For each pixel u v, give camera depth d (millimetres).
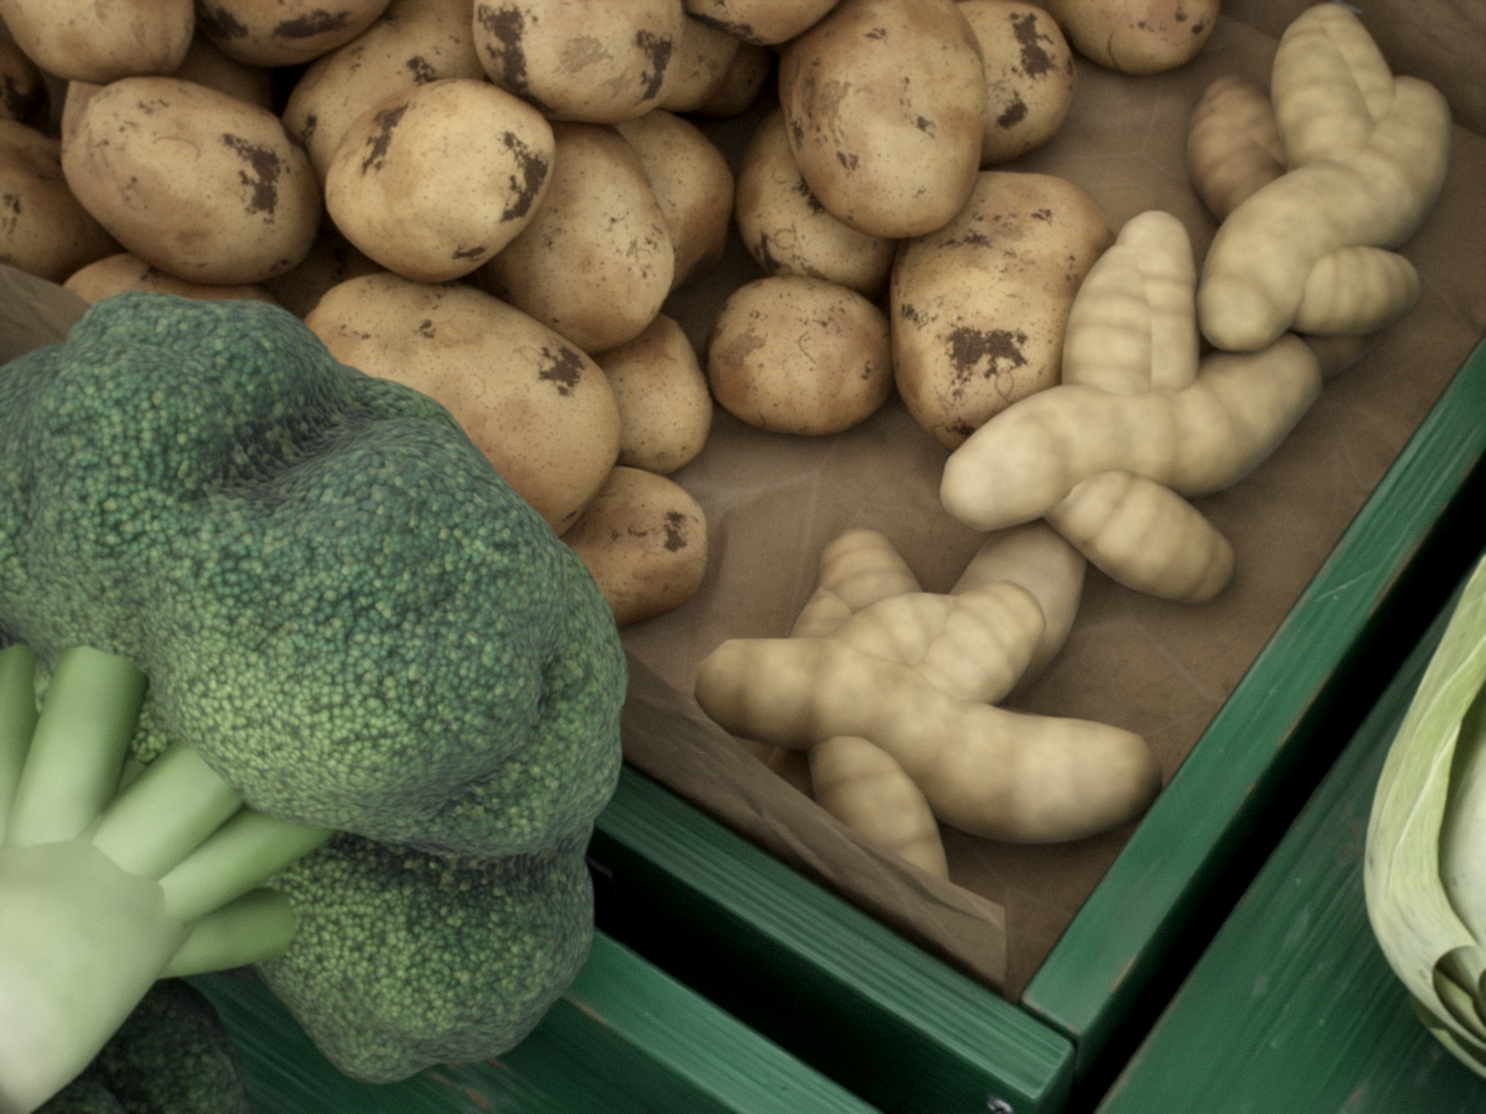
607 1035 613
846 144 713
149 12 702
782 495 758
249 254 709
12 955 492
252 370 519
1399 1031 638
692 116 830
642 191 722
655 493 720
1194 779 654
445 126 674
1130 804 667
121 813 516
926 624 676
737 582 744
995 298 727
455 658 498
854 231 755
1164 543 704
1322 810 670
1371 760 678
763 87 834
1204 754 657
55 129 838
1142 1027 752
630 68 699
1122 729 716
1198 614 733
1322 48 766
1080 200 753
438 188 670
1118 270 719
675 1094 618
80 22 698
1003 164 814
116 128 693
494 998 550
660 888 659
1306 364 728
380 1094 658
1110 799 665
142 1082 554
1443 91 809
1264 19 831
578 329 717
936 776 665
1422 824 567
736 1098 598
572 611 535
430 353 684
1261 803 670
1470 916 562
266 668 498
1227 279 718
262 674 499
